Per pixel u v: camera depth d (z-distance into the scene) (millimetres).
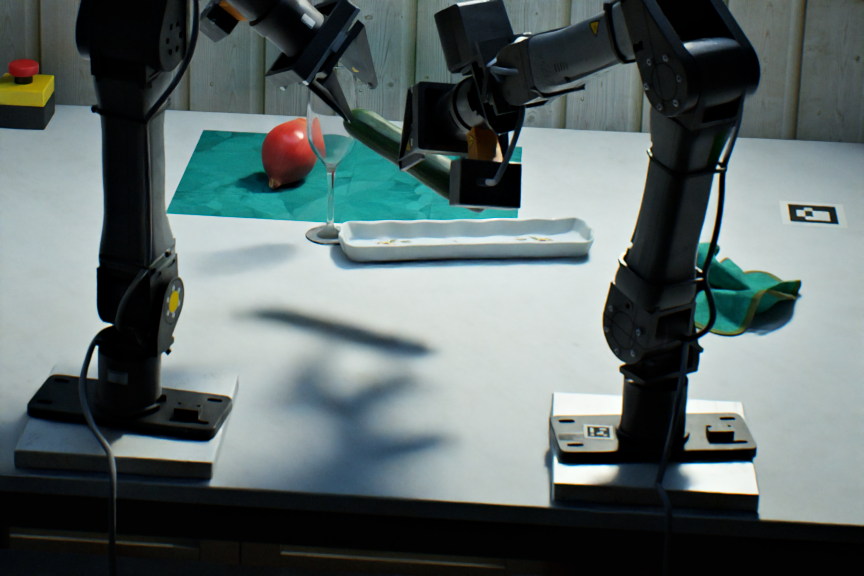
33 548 3461
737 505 2067
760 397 2291
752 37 2986
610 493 2075
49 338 2398
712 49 2006
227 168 2884
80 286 2528
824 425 2234
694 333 2118
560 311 2484
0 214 2725
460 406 2263
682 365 2101
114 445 2135
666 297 2091
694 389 2307
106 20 2080
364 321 2452
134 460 2113
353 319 2456
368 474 2127
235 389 2262
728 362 2368
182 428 2151
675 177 2032
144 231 2134
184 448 2131
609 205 2785
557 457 2126
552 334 2427
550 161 2928
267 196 2795
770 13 2975
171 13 2077
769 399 2287
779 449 2185
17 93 2997
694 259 2096
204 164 2896
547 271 2588
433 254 2605
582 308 2493
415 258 2609
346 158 2925
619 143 2996
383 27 3031
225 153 2936
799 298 2526
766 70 2997
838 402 2283
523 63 2214
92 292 2513
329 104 2415
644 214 2080
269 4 2337
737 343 2412
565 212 2761
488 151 2295
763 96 3007
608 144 2992
